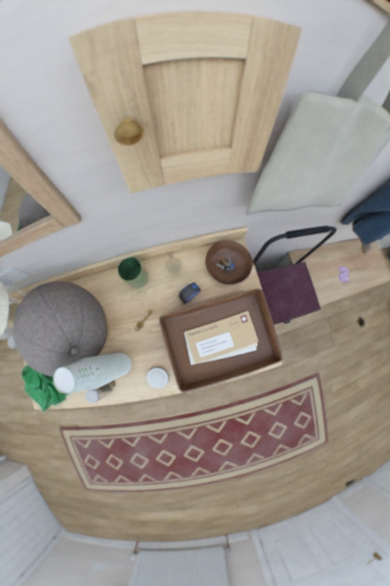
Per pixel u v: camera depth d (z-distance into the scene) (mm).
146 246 681
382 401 1302
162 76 138
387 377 1348
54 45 74
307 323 1473
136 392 648
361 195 577
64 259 594
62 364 471
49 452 1258
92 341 528
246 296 702
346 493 1055
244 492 1196
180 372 659
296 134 256
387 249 1602
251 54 112
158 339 684
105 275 730
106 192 385
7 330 1393
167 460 1273
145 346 679
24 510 782
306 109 202
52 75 116
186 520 1130
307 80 180
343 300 1504
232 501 1178
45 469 1210
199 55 113
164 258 739
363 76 109
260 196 436
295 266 906
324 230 607
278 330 1468
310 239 980
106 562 674
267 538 908
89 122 216
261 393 1379
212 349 663
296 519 1032
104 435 1311
